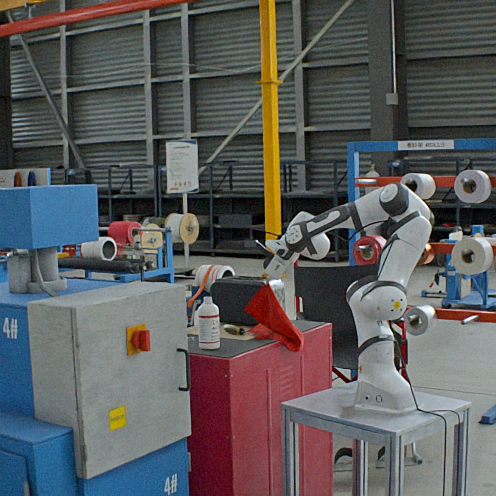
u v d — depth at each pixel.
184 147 12.180
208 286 5.712
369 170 13.768
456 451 2.675
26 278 2.558
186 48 15.317
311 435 3.271
